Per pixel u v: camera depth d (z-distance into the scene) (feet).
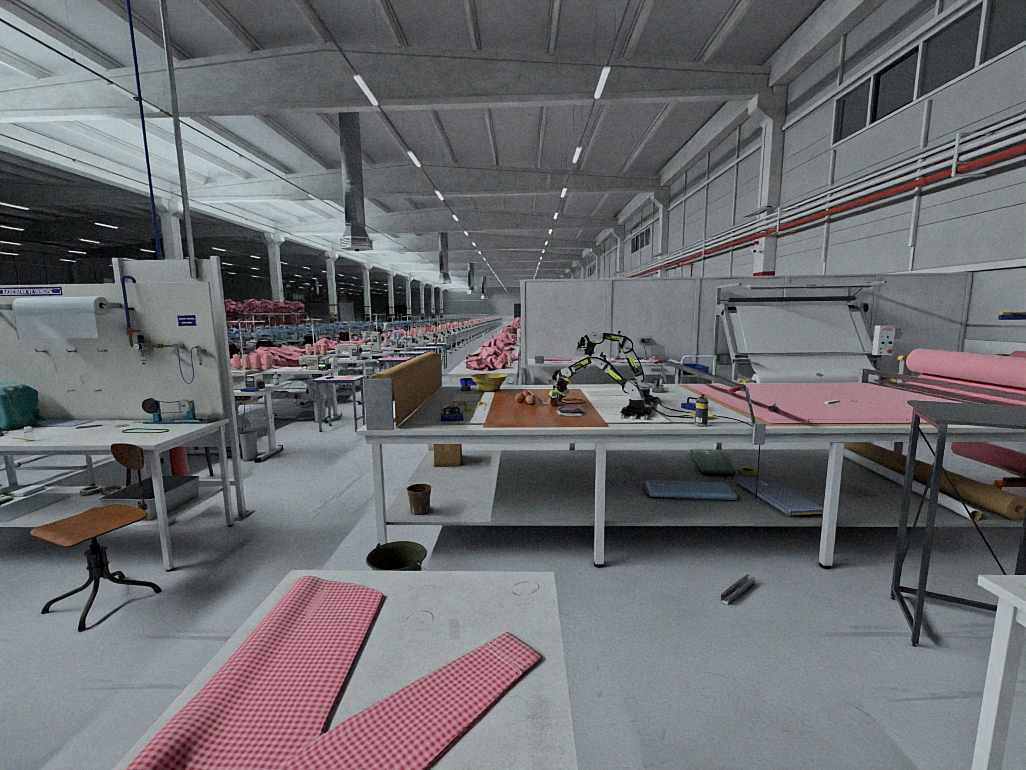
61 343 10.916
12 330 10.910
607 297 22.523
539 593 4.021
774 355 20.140
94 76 38.725
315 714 2.801
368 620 3.663
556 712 2.821
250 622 3.693
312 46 37.780
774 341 20.445
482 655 3.262
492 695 2.927
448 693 2.948
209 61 38.230
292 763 2.495
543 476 12.058
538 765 2.492
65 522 8.220
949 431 8.587
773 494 10.246
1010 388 11.108
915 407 7.293
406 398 9.957
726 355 22.535
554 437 8.971
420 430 8.944
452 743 2.621
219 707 2.815
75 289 10.708
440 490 11.200
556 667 3.179
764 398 11.515
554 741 2.631
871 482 11.321
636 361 20.729
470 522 9.472
